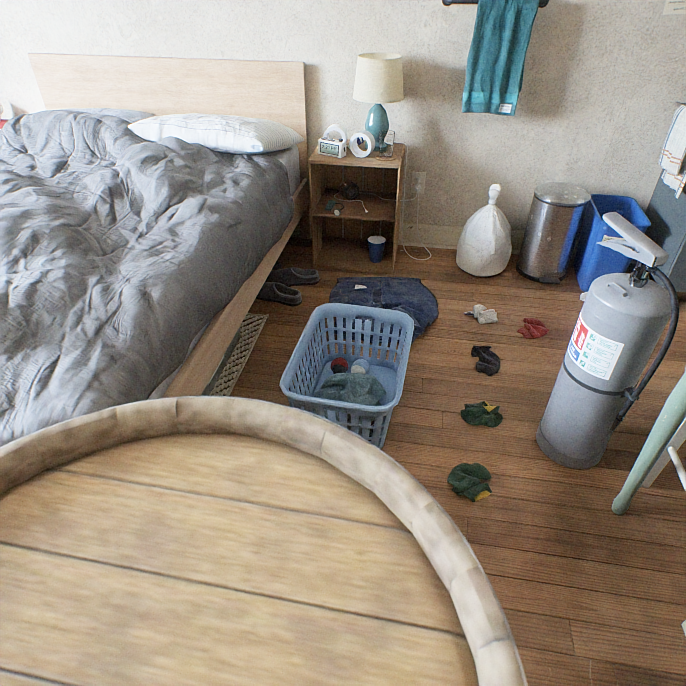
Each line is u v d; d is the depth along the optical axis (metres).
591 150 2.389
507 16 2.029
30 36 2.494
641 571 1.324
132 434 0.580
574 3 2.063
